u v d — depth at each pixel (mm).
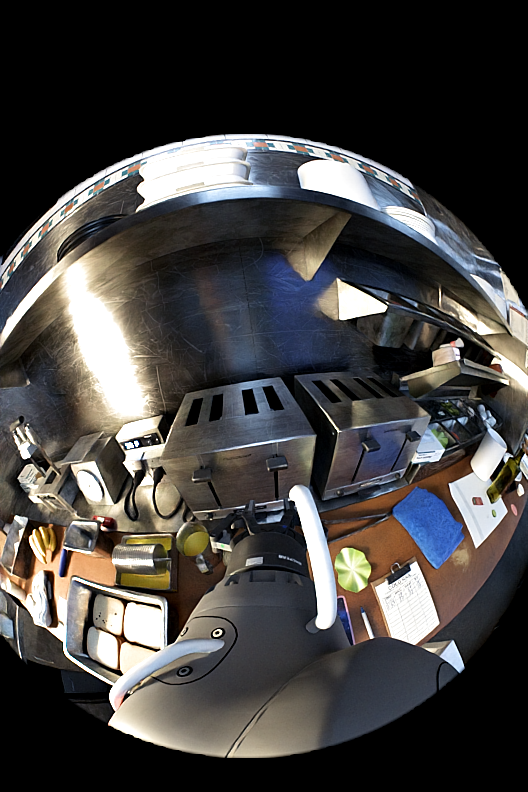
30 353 372
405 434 354
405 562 300
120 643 202
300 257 370
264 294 454
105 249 159
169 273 376
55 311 285
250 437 352
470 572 170
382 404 383
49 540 403
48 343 389
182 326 495
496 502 244
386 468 428
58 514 541
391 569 299
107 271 268
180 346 536
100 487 526
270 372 624
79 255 110
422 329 335
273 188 91
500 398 358
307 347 571
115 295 378
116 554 337
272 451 348
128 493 600
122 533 483
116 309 410
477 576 141
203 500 428
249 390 526
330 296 453
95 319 408
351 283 382
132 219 101
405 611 207
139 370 564
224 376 620
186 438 380
